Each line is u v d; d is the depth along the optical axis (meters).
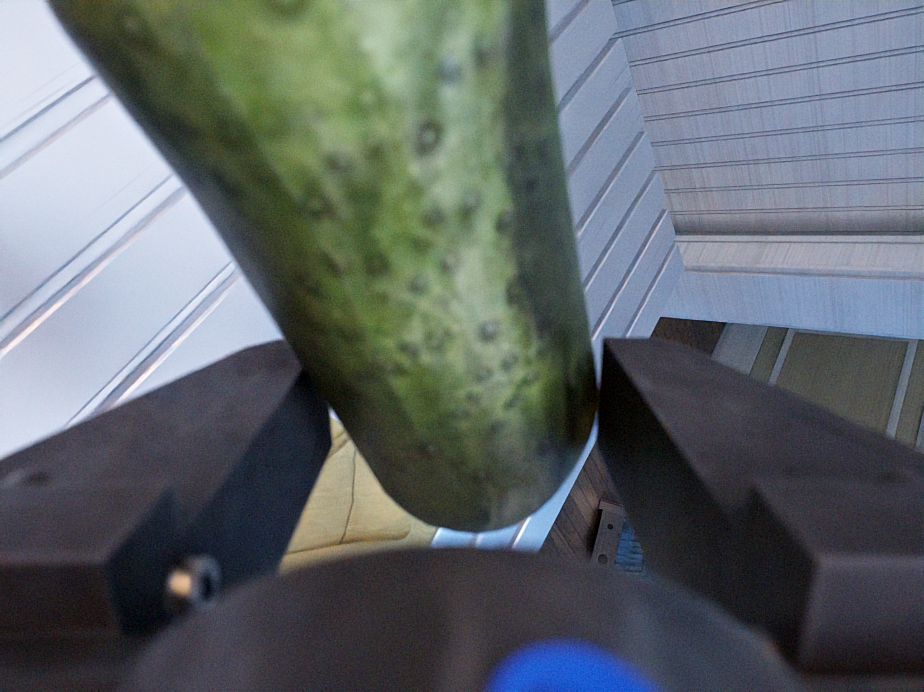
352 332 0.087
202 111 0.063
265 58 0.057
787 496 0.061
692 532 0.080
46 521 0.058
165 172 0.287
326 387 0.106
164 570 0.063
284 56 0.058
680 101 1.336
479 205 0.079
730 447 0.085
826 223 1.368
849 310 1.318
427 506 0.125
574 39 0.517
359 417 0.108
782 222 1.421
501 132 0.076
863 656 0.055
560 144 0.092
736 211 1.463
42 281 0.256
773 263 1.361
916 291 1.208
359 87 0.061
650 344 0.129
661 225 0.677
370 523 0.391
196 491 0.075
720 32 1.194
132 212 0.290
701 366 0.116
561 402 0.115
